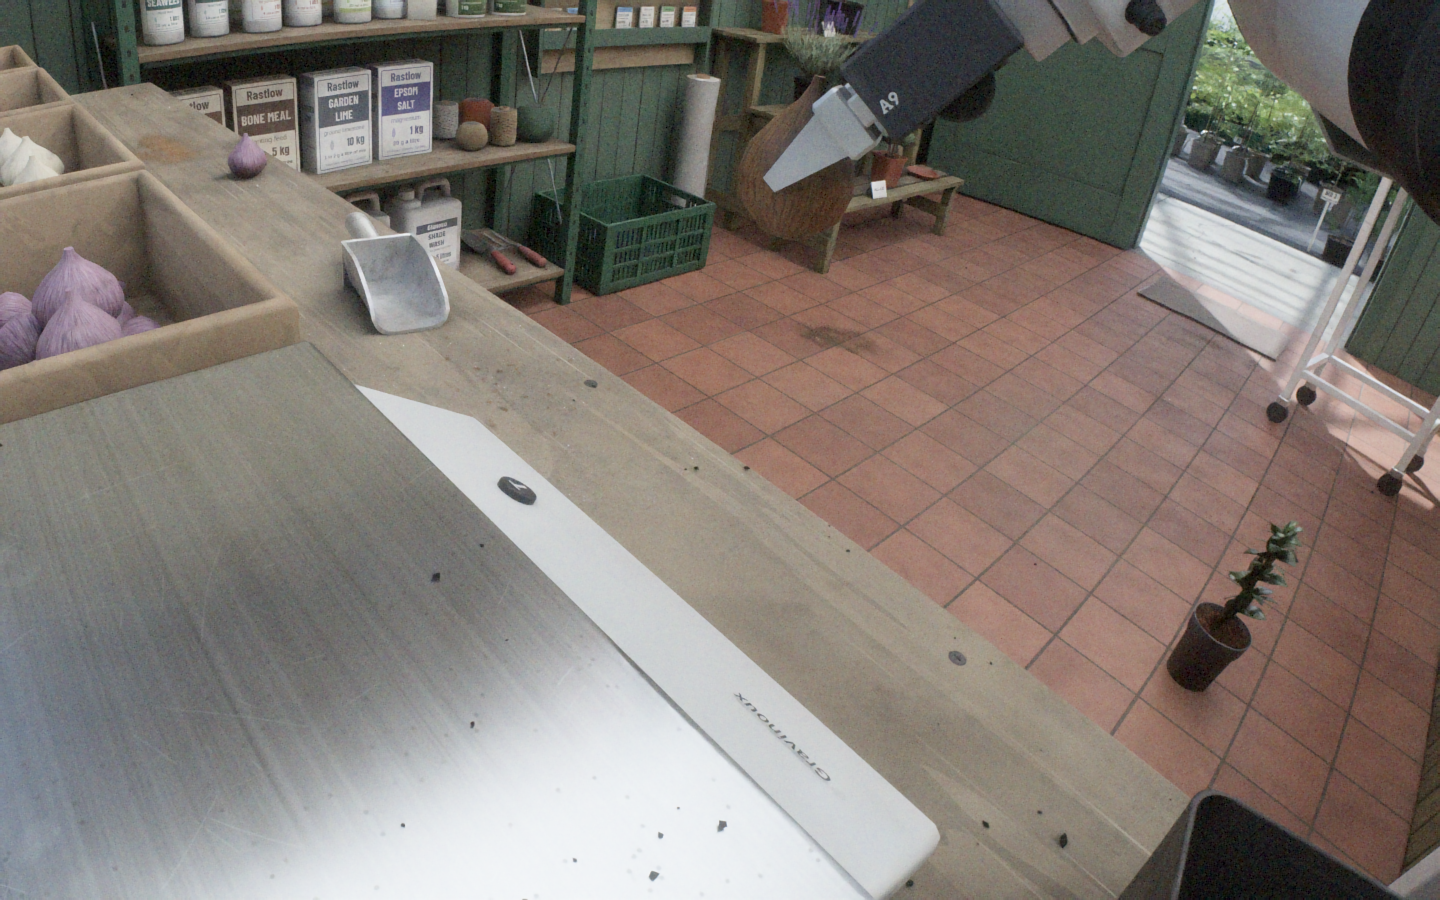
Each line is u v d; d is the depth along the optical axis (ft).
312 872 0.577
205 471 0.999
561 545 1.063
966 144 11.527
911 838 0.713
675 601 1.066
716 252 9.473
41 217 1.888
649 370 7.196
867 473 5.876
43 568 0.855
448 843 0.596
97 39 6.039
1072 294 8.722
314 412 1.103
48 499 0.953
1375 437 5.906
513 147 7.296
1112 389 6.827
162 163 3.255
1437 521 4.739
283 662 0.753
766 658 1.149
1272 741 3.411
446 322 2.053
